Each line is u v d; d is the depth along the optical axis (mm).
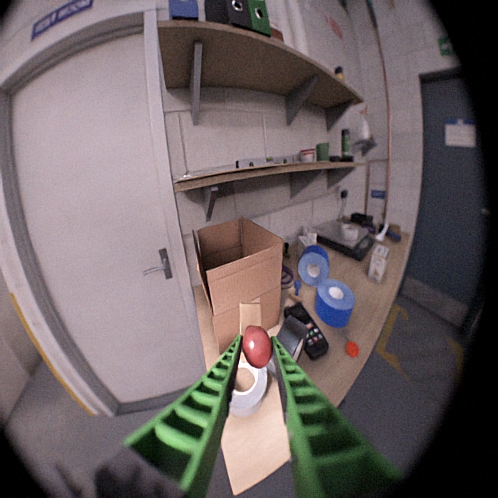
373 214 1142
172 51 297
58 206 429
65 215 450
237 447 165
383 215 968
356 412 441
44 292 420
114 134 480
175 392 860
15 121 237
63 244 462
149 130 531
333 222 844
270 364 239
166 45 272
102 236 536
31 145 314
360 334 266
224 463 462
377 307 299
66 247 471
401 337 594
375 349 679
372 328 258
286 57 360
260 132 627
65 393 616
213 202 452
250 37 290
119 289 604
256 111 604
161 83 447
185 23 232
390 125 755
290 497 248
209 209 493
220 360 78
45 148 355
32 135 307
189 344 814
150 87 426
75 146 420
